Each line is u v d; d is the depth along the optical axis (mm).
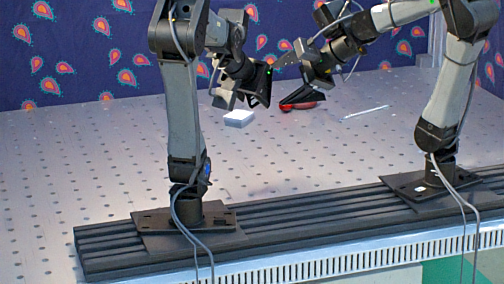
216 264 1807
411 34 2909
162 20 1697
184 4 1744
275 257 1834
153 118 2548
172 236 1814
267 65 2071
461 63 1853
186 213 1814
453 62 1860
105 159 2290
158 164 2257
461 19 1804
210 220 1852
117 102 2671
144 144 2376
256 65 2088
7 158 2305
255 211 1937
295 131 2444
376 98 2671
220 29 1863
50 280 1760
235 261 1816
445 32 2896
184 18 1727
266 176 2184
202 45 1714
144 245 1789
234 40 1922
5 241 1906
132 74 2687
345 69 2883
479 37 1841
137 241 1815
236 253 1820
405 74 2869
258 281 1810
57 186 2149
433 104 1922
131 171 2221
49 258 1838
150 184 2152
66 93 2649
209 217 1864
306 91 2102
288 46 2801
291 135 2423
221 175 2193
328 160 2265
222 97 2041
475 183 2006
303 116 2546
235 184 2145
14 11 2530
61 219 1994
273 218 1892
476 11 1795
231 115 2486
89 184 2156
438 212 1928
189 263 1797
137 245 1817
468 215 1954
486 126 2458
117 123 2517
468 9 1788
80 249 1786
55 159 2295
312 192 2003
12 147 2370
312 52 2033
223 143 2375
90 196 2097
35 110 2619
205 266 1800
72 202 2070
